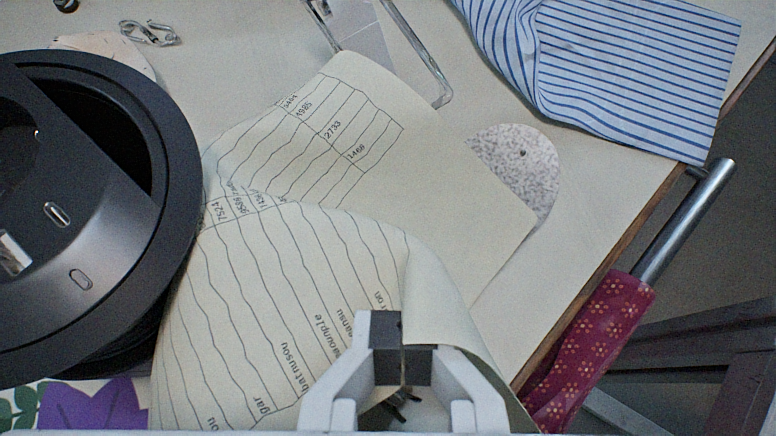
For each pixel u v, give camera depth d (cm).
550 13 32.4
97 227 16.1
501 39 29.7
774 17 32.5
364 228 18.2
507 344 26.5
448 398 14.1
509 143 29.4
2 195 18.7
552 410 33.3
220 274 16.9
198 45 32.6
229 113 31.0
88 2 33.7
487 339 26.6
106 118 20.8
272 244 17.5
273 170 22.3
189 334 16.6
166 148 17.6
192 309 16.8
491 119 30.6
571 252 28.0
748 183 107.9
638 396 95.1
